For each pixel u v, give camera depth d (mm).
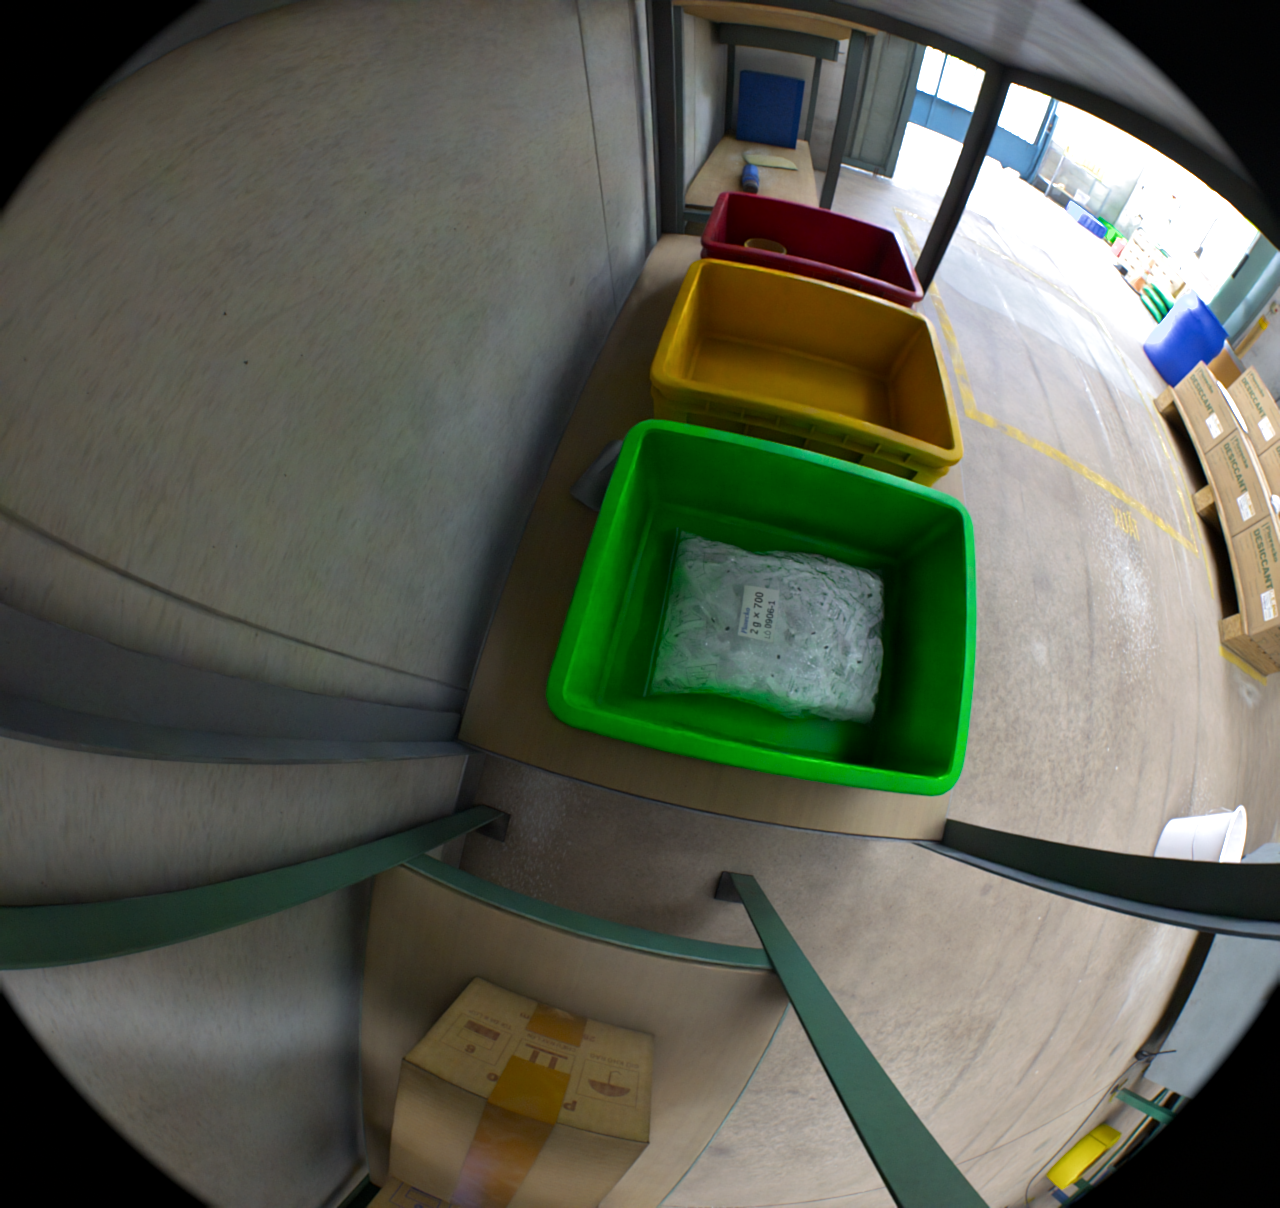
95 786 83
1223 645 533
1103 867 160
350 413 251
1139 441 784
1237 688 470
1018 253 1153
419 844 380
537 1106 146
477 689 497
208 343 122
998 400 817
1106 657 606
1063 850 215
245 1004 142
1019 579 676
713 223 536
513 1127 129
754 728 450
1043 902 470
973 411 802
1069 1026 302
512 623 518
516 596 528
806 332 562
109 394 75
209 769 172
